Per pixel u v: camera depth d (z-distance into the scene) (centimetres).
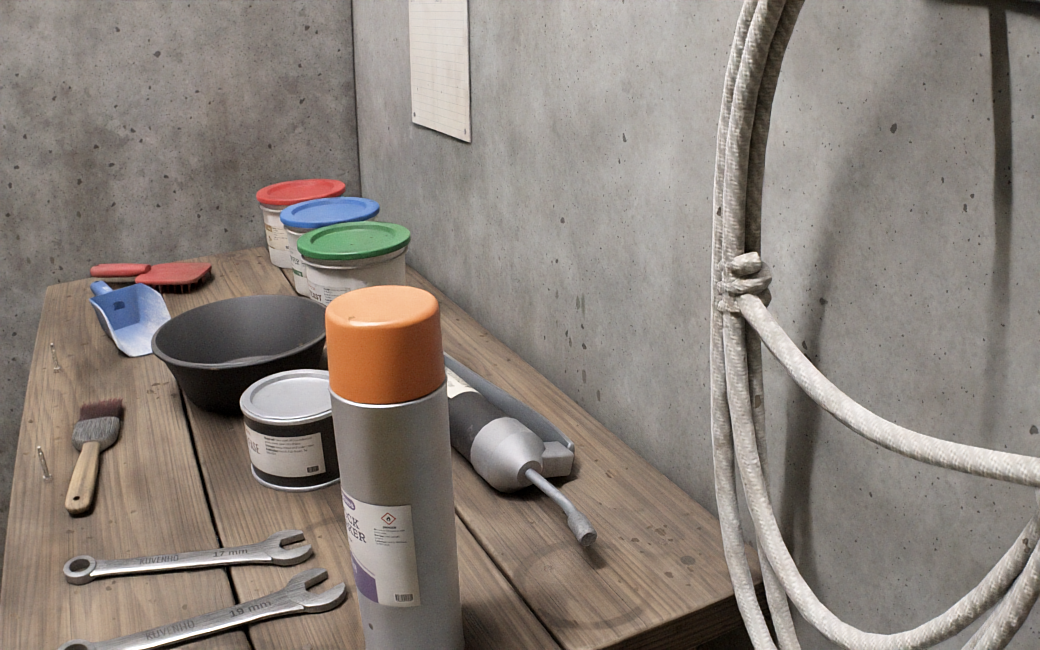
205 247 142.6
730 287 51.1
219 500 71.5
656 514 69.8
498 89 93.3
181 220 139.0
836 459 55.8
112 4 120.8
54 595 57.8
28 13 114.5
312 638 55.8
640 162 71.1
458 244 112.7
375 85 134.3
